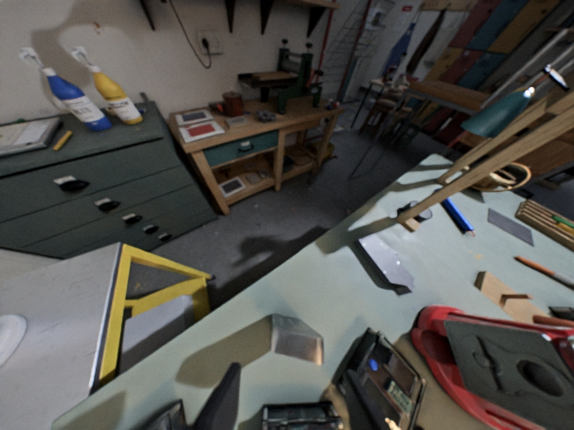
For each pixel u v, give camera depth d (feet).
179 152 2.870
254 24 2.728
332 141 7.686
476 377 0.488
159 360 0.596
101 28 1.876
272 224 4.332
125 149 1.833
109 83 1.698
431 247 1.171
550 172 2.013
